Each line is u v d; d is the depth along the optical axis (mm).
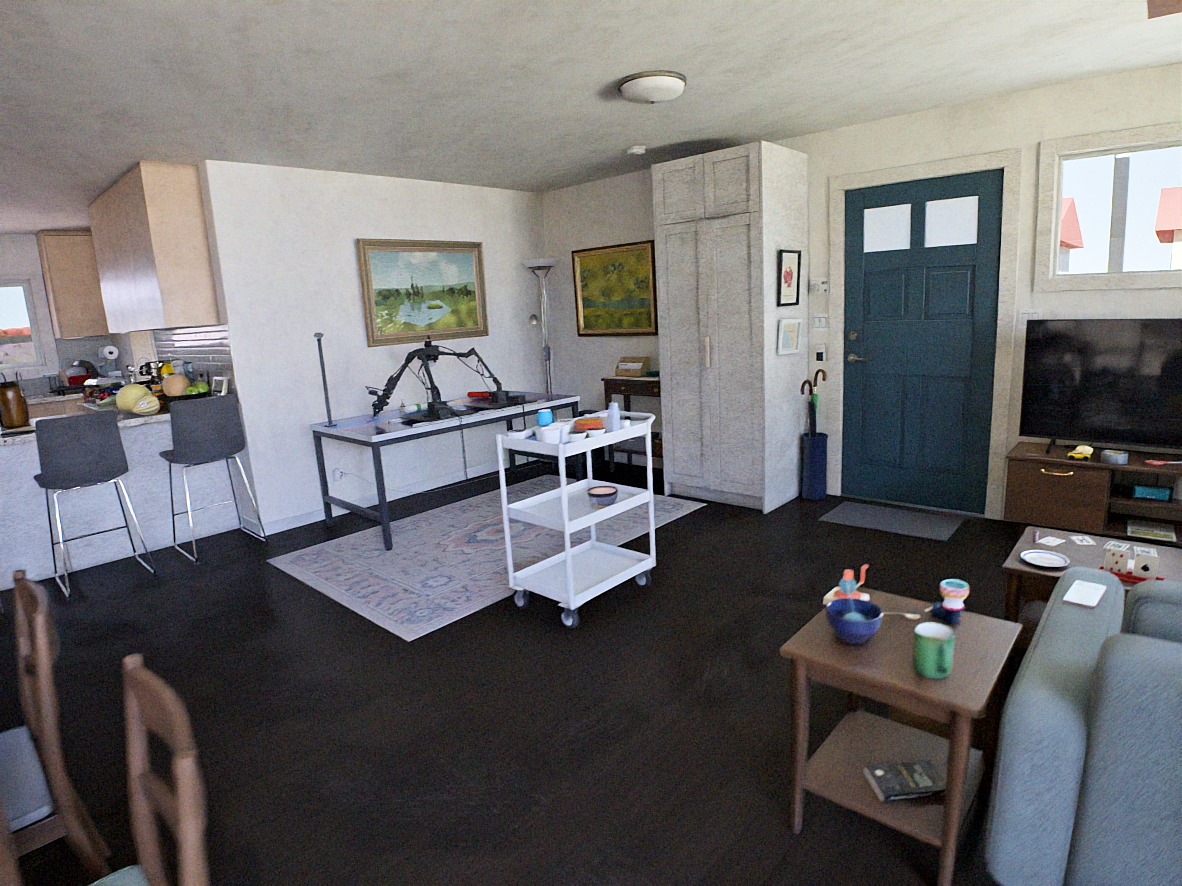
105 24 2054
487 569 3602
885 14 2396
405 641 2853
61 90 2570
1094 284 3345
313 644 2862
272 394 4348
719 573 3385
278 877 1628
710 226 4135
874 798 1572
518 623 2967
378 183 4757
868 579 3198
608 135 4027
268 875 1634
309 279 4455
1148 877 1106
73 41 2147
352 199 4623
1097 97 3186
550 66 2798
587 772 1977
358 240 4615
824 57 2837
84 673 2675
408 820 1814
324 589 3442
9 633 3068
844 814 1743
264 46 2364
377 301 4804
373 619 3068
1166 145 3071
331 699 2432
